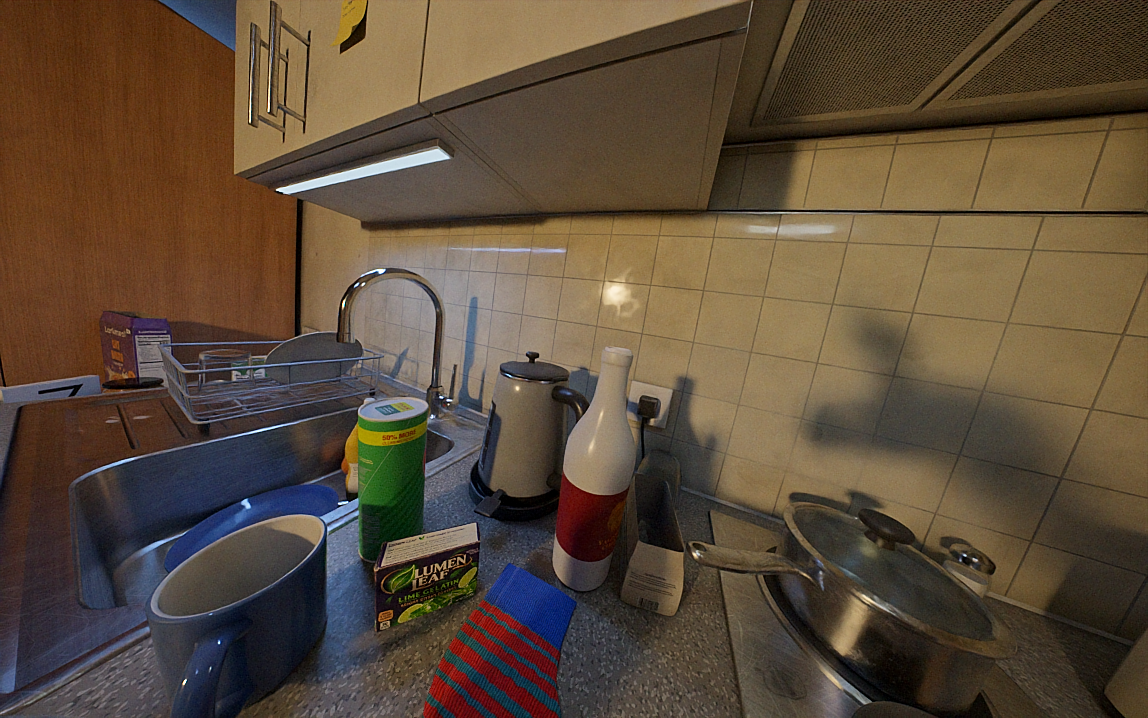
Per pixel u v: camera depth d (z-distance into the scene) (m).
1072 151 0.265
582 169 0.367
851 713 0.184
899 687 0.187
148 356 0.655
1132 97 0.239
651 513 0.380
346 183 0.522
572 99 0.246
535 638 0.209
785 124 0.355
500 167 0.391
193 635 0.127
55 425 0.348
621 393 0.250
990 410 0.305
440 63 0.259
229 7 1.017
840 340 0.365
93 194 0.643
